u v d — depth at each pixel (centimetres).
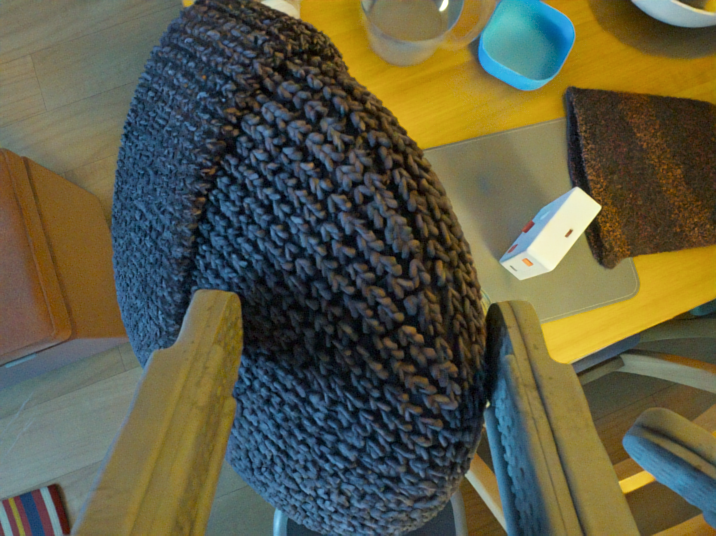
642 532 122.5
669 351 129.9
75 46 134.6
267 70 14.2
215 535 117.5
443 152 55.6
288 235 13.4
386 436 13.4
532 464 9.9
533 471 9.8
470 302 13.1
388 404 13.2
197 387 10.9
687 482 12.1
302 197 13.1
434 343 12.5
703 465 11.3
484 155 55.8
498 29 57.7
